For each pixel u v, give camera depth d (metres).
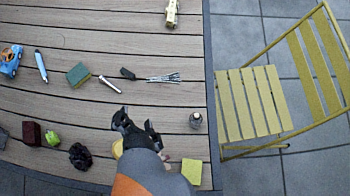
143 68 0.894
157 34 0.993
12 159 0.550
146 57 0.923
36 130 0.624
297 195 1.272
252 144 1.456
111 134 0.722
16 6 0.917
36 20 0.905
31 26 0.883
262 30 2.005
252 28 2.000
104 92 0.805
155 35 0.988
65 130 0.684
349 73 0.883
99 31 0.947
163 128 0.776
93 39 0.920
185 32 1.020
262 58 1.852
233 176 1.311
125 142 0.511
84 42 0.903
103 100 0.787
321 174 1.372
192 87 0.886
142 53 0.930
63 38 0.891
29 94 0.718
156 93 0.846
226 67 1.761
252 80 1.236
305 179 1.344
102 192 0.592
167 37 0.992
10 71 0.709
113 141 0.709
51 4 0.969
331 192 1.295
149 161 0.445
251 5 2.139
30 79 0.752
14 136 0.604
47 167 0.584
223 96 1.161
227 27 1.967
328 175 1.370
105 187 0.605
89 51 0.891
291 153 1.449
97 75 0.839
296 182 1.327
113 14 1.007
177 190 0.380
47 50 0.842
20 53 0.785
